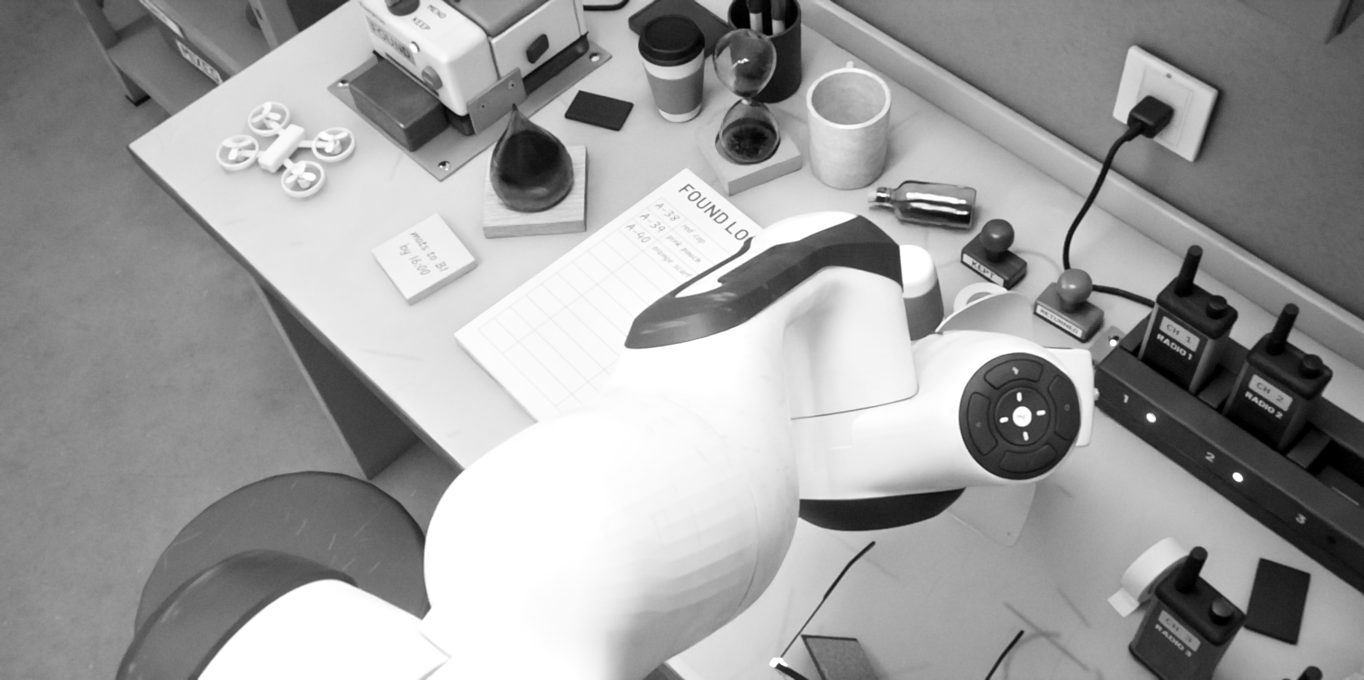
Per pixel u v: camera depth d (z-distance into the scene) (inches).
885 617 44.28
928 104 56.70
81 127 102.62
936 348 33.85
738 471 22.09
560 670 19.03
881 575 45.11
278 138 57.29
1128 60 46.99
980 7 51.75
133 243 95.72
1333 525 42.43
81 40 108.12
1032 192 53.66
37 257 95.70
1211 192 48.90
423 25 54.98
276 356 89.24
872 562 45.40
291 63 61.13
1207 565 44.41
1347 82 41.70
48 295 93.68
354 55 61.10
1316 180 45.00
